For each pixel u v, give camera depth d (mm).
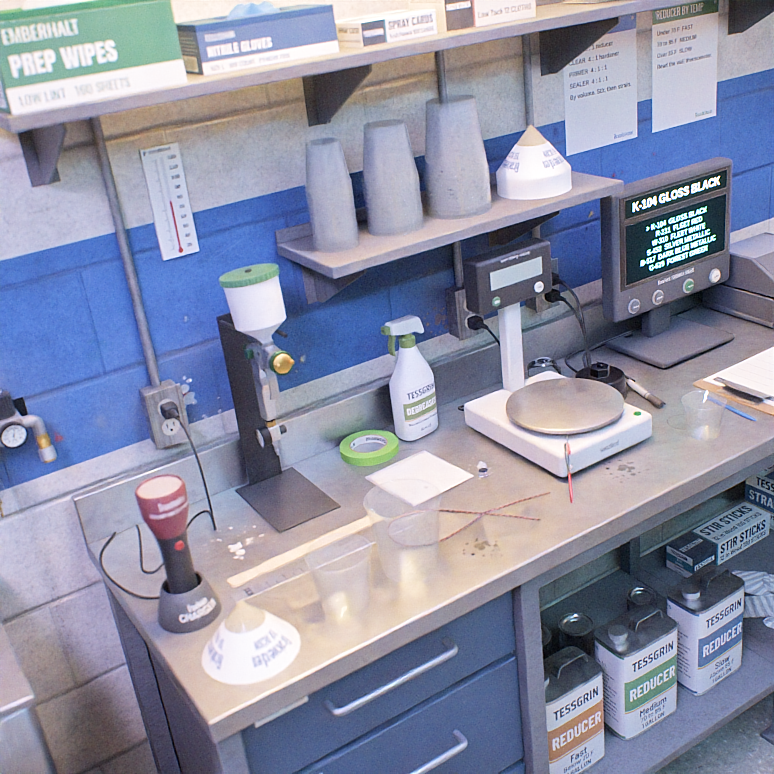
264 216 1861
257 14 1574
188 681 1457
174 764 2041
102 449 1823
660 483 1809
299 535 1782
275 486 1943
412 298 2107
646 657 2098
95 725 1993
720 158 2271
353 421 2079
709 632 2199
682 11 2281
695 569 2636
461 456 1981
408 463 1968
